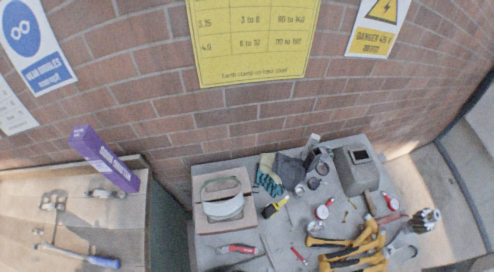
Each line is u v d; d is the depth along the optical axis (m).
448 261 0.886
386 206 0.665
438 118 1.254
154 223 0.686
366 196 0.681
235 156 0.854
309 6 0.387
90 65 0.361
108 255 0.462
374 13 0.412
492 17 0.364
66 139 0.515
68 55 0.313
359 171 0.707
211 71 0.483
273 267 0.535
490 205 0.860
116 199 0.609
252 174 0.783
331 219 0.651
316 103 0.684
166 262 0.679
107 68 0.387
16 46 0.206
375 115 0.864
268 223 0.650
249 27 0.409
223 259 0.559
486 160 1.002
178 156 0.760
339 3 0.389
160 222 0.751
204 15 0.363
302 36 0.452
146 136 0.621
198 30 0.387
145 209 0.604
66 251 0.389
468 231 1.000
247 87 0.558
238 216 0.610
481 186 1.043
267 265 0.549
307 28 0.435
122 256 0.473
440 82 0.772
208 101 0.567
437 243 1.046
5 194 0.455
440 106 1.050
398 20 0.432
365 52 0.524
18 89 0.287
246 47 0.450
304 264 0.546
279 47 0.468
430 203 1.337
